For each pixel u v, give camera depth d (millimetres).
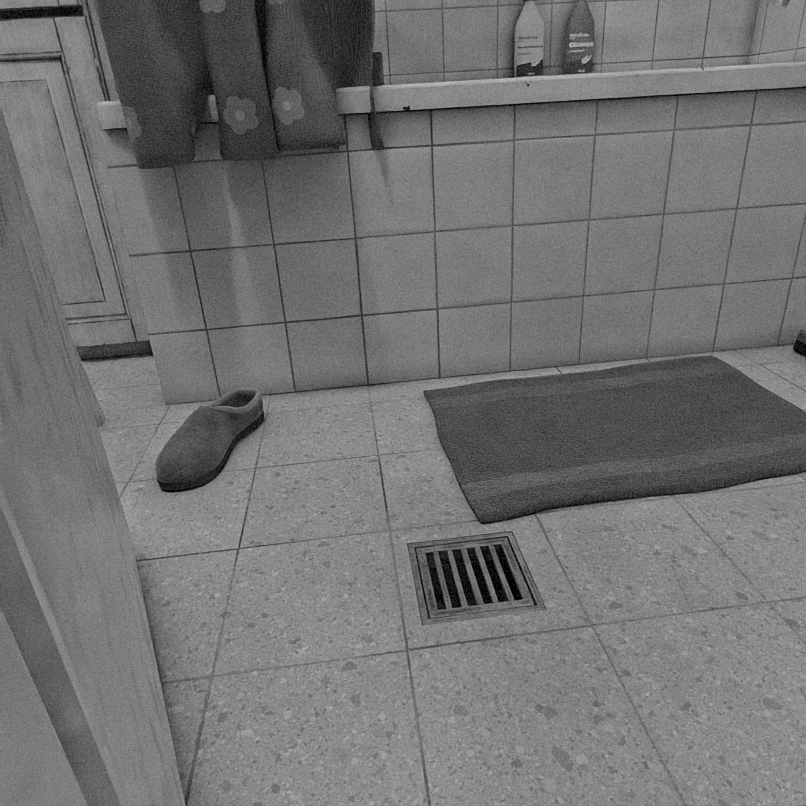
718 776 497
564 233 1163
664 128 1103
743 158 1142
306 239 1113
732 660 597
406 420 1097
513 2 1608
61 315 595
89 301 1397
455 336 1225
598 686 579
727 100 1095
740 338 1302
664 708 555
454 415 1082
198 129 1018
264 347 1189
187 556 787
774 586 683
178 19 929
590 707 560
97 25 1224
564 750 524
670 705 557
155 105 911
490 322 1221
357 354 1217
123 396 1268
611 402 1104
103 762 201
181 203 1063
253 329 1172
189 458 923
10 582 166
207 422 986
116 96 1295
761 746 518
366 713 567
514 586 786
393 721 558
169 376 1191
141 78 894
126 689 295
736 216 1188
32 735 136
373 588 715
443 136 1066
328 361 1216
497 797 492
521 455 954
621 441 977
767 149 1140
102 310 1414
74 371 558
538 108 1065
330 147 1034
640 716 549
